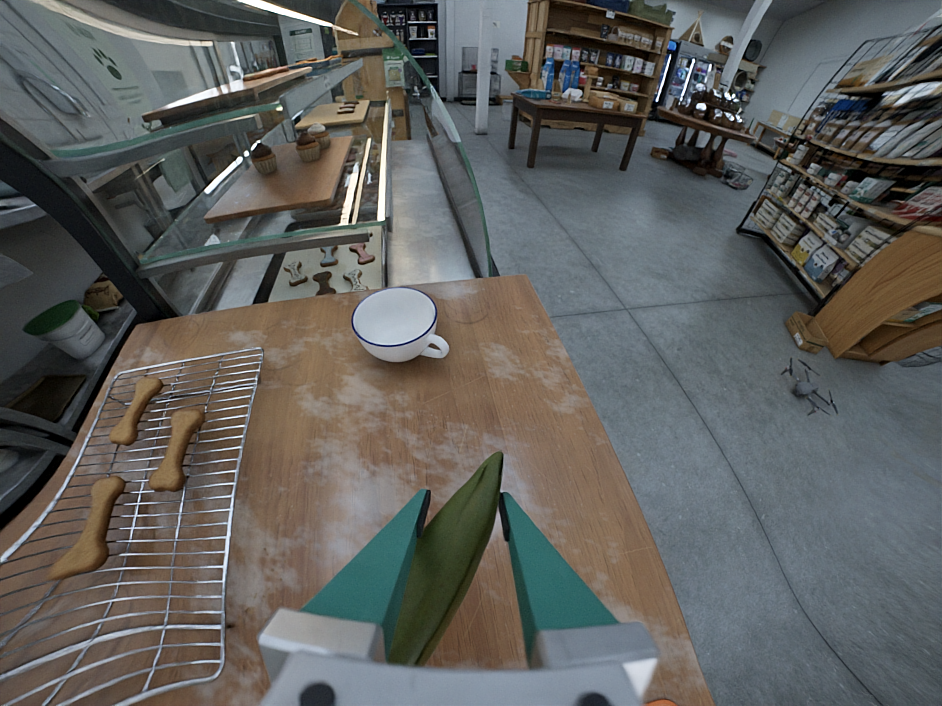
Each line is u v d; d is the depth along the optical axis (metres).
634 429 1.318
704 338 1.710
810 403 1.406
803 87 5.465
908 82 1.325
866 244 1.469
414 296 0.408
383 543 0.101
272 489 0.291
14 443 0.795
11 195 0.935
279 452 0.317
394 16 4.902
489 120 5.229
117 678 0.157
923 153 1.287
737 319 1.843
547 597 0.076
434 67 5.976
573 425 0.351
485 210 2.650
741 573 0.908
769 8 5.153
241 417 0.341
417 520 0.121
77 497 0.230
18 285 1.162
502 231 2.410
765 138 6.803
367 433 0.337
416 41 5.488
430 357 0.410
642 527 0.277
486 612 0.233
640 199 3.049
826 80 5.098
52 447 0.883
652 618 0.224
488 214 2.600
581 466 0.319
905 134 1.310
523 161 3.629
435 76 5.900
